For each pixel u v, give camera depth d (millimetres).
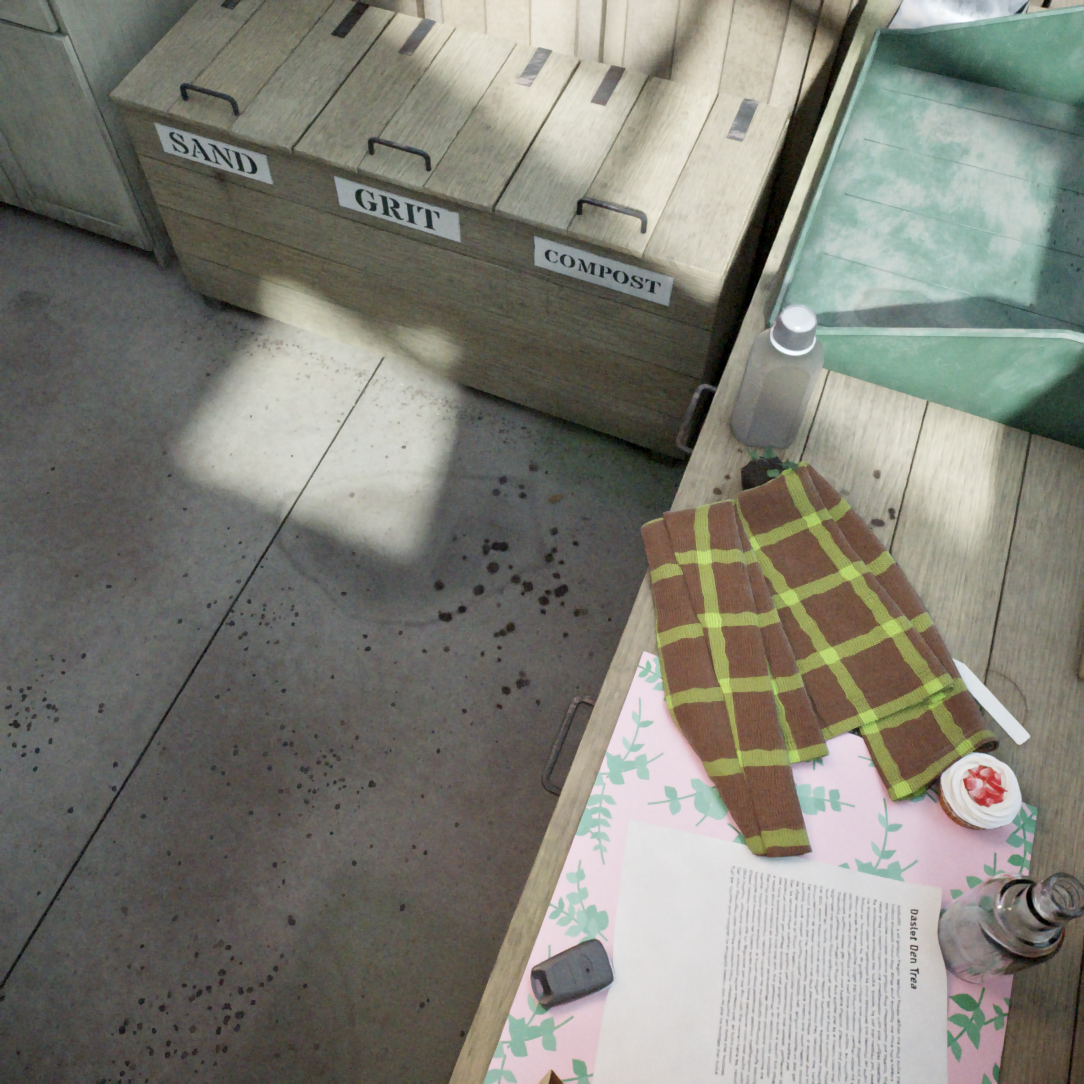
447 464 2253
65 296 2564
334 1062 1647
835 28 1846
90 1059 1662
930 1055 885
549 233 1808
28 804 1887
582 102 1942
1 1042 1680
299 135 1923
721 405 1265
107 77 2193
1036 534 1154
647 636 1106
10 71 2209
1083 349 1101
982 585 1123
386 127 1925
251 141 1936
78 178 2421
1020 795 965
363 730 1938
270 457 2280
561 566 2108
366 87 1990
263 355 2438
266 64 2040
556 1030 906
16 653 2050
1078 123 1507
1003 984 913
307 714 1959
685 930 945
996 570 1132
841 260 1380
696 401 1379
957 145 1491
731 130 1882
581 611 2052
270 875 1804
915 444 1225
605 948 940
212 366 2426
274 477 2251
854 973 921
